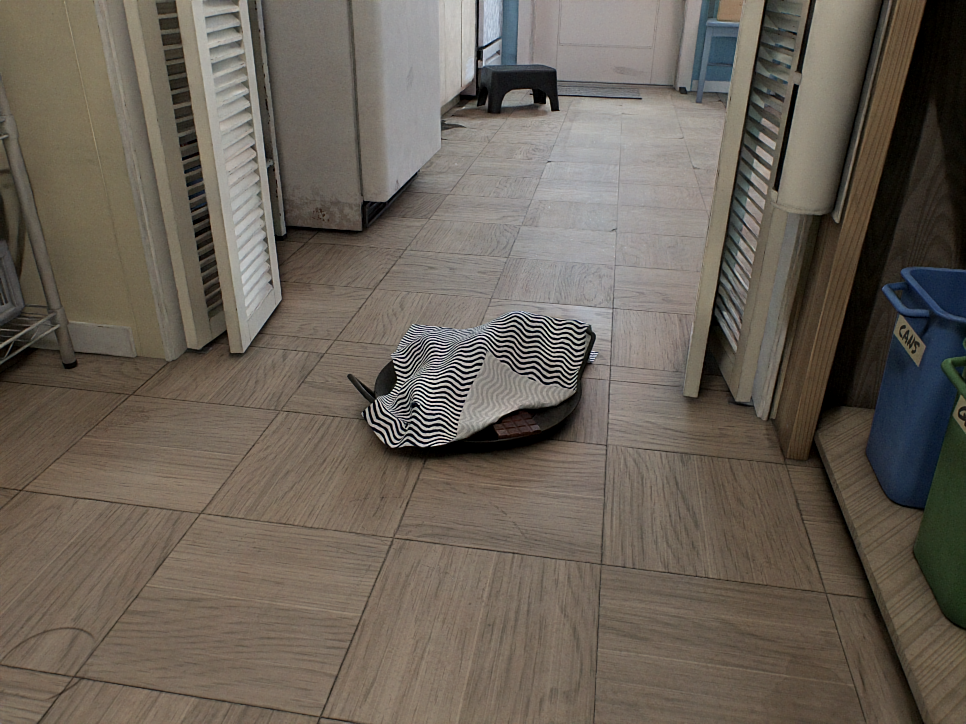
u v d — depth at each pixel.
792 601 1.026
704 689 0.900
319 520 1.157
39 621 0.973
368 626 0.975
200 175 1.561
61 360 1.594
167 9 1.401
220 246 1.496
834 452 1.236
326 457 1.302
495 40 4.993
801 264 1.285
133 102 1.383
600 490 1.234
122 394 1.476
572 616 0.996
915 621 0.920
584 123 4.020
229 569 1.061
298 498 1.203
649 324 1.804
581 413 1.443
